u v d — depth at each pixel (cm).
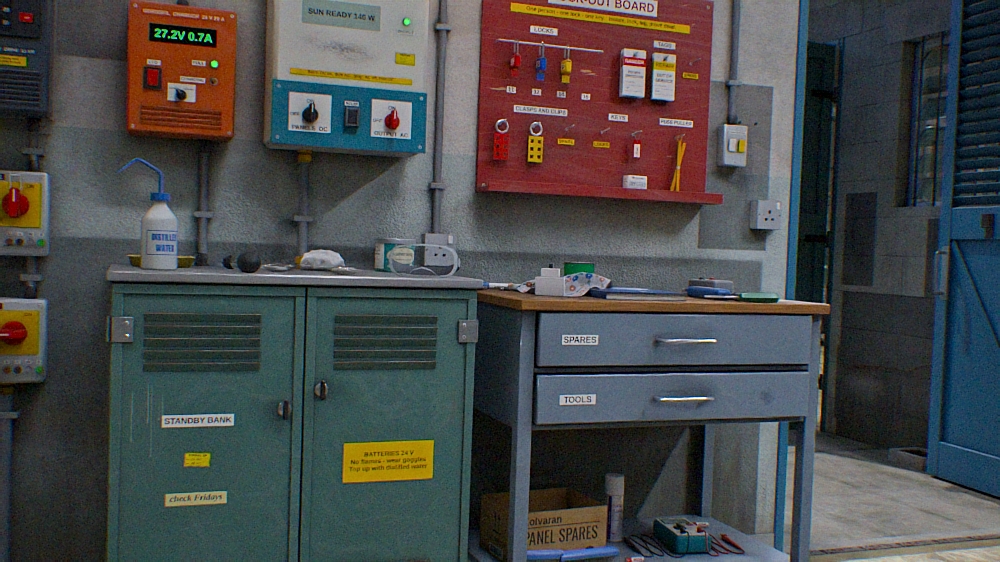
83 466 237.5
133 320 194.3
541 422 222.7
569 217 279.1
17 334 219.0
